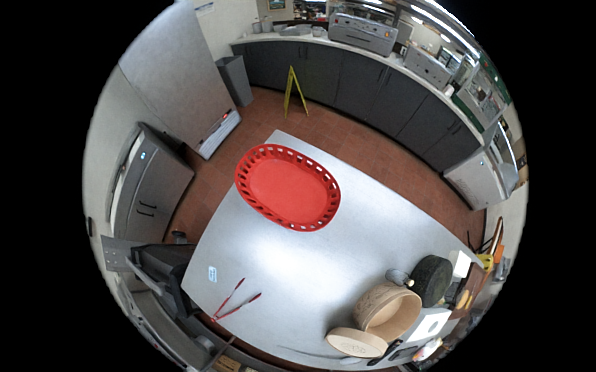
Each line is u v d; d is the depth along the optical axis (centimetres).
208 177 136.4
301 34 85.2
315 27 98.9
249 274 29.6
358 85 108.8
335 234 33.1
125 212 45.4
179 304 24.3
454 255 24.5
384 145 146.8
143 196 65.5
